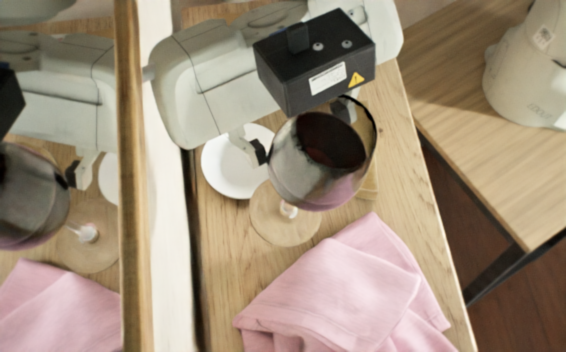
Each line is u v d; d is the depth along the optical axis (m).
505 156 0.928
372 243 0.732
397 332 0.674
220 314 0.702
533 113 0.930
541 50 0.834
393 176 0.782
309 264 0.681
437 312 0.699
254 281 0.719
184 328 0.599
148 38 0.599
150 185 0.492
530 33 0.840
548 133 0.946
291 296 0.658
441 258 0.733
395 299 0.677
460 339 0.690
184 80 0.421
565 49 0.807
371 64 0.386
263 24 0.435
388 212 0.760
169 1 0.908
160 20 0.739
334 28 0.388
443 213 1.619
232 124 0.455
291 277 0.673
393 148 0.800
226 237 0.744
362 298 0.667
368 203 0.765
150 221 0.469
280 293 0.664
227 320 0.699
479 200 0.916
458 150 0.932
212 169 0.768
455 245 1.579
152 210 0.486
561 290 1.527
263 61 0.380
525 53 0.864
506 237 0.902
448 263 0.730
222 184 0.759
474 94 0.978
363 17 0.462
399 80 0.849
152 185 0.503
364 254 0.705
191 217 0.827
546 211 0.887
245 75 0.442
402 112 0.825
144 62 0.548
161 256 0.504
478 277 1.048
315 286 0.665
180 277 0.618
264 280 0.720
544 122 0.941
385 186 0.776
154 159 0.535
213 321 0.698
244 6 0.907
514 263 0.919
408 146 0.802
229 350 0.684
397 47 0.484
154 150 0.542
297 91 0.371
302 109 0.385
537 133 0.946
